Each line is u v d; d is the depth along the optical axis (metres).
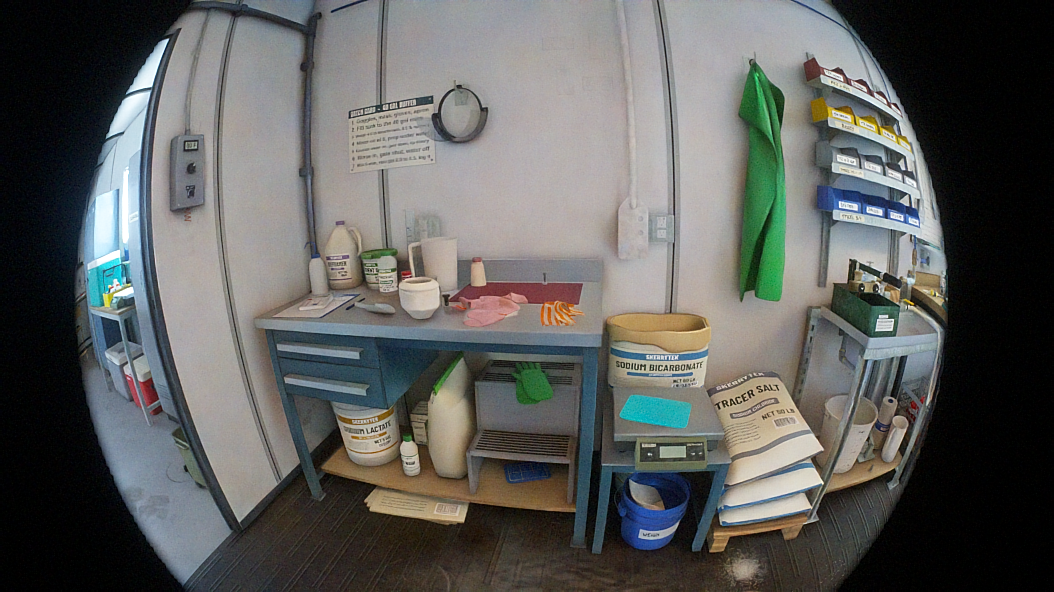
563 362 1.797
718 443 1.203
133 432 1.719
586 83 1.477
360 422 1.581
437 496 1.500
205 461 1.159
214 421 1.246
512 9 1.440
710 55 1.331
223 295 1.336
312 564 1.185
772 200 1.311
